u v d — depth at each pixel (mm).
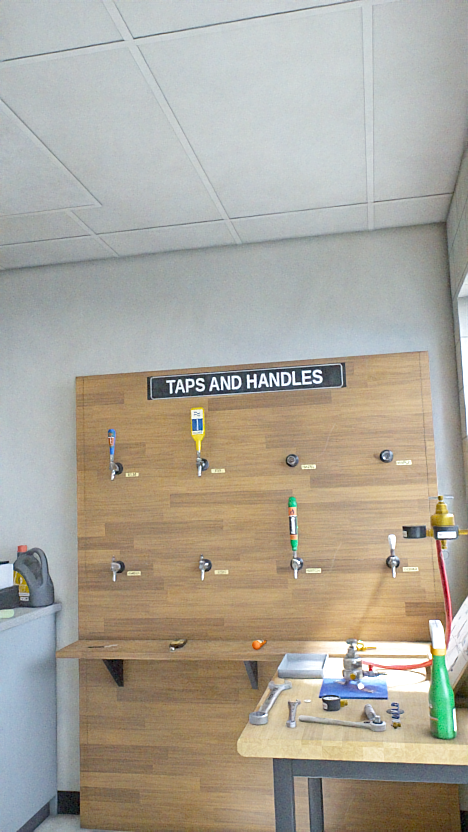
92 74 1960
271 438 3049
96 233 3114
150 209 2879
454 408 3033
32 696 3029
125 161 2466
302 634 2936
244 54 1896
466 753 1390
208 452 3099
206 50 1873
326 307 3193
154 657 2819
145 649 2876
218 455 3088
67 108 2123
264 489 3032
